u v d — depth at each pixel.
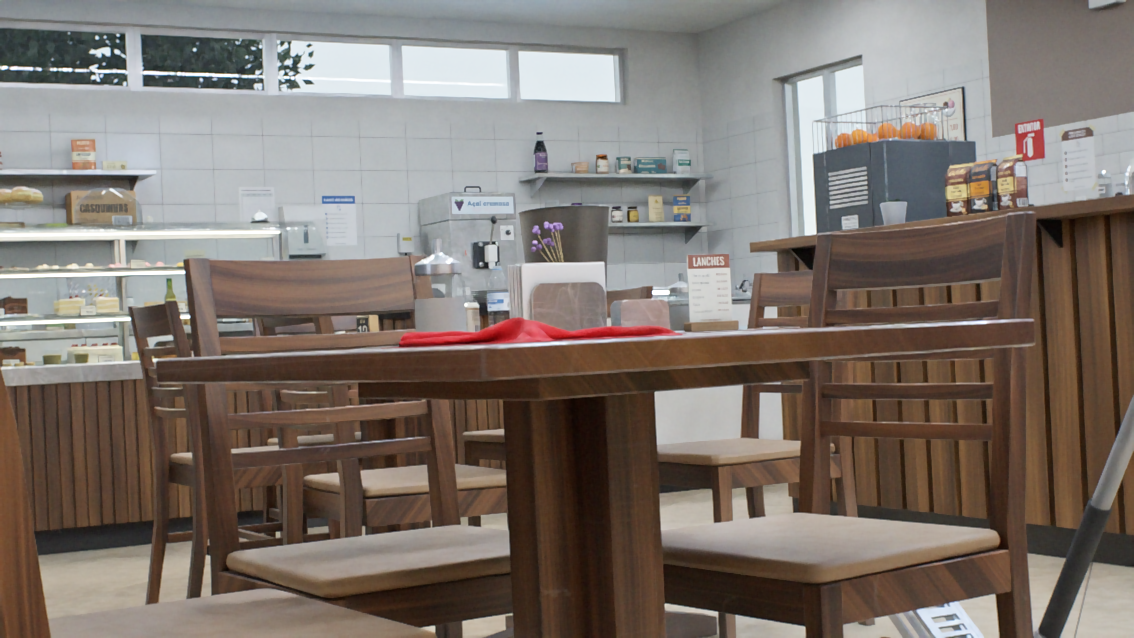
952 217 5.163
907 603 2.112
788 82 10.158
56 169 8.909
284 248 7.431
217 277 2.483
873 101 9.318
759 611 2.108
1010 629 2.253
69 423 6.307
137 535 6.454
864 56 9.375
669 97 10.792
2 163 8.641
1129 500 4.711
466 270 9.528
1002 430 2.262
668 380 1.825
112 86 9.141
